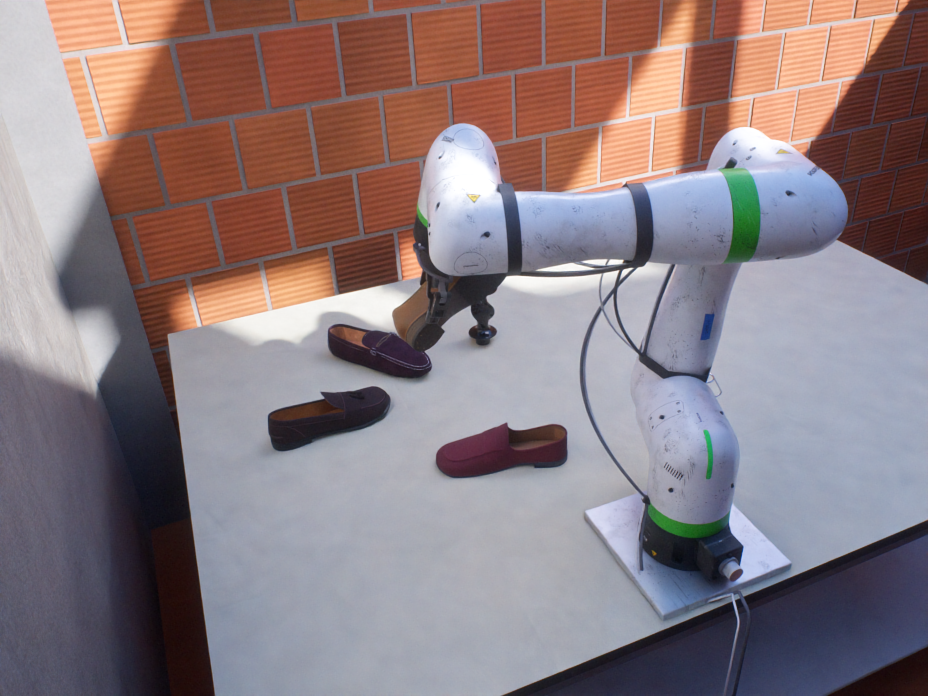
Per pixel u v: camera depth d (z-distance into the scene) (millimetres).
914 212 3318
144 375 2222
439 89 2203
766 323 1922
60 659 1083
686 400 1227
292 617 1236
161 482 2406
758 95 2685
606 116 2471
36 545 1122
